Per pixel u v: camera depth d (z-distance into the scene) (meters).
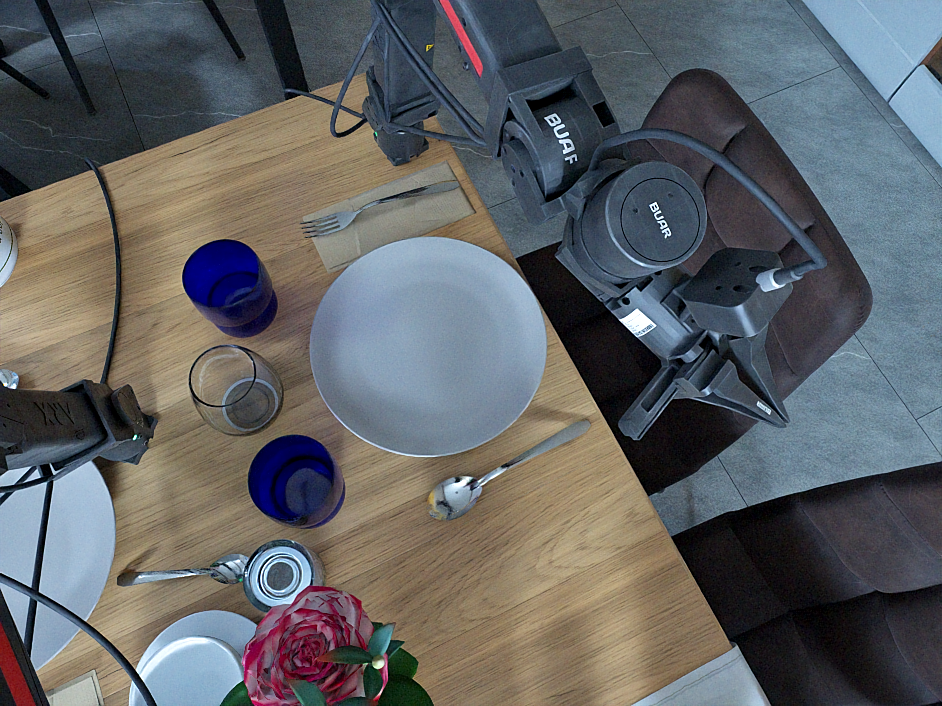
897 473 0.755
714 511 1.512
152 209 0.888
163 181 0.903
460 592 0.733
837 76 1.938
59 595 0.716
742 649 0.992
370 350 0.818
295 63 1.504
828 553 0.894
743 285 0.402
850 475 1.545
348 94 0.957
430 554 0.746
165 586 0.730
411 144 0.891
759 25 1.998
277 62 1.482
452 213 0.891
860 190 1.808
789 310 0.782
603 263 0.433
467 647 0.714
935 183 1.819
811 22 2.005
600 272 0.445
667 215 0.405
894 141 1.864
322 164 0.917
